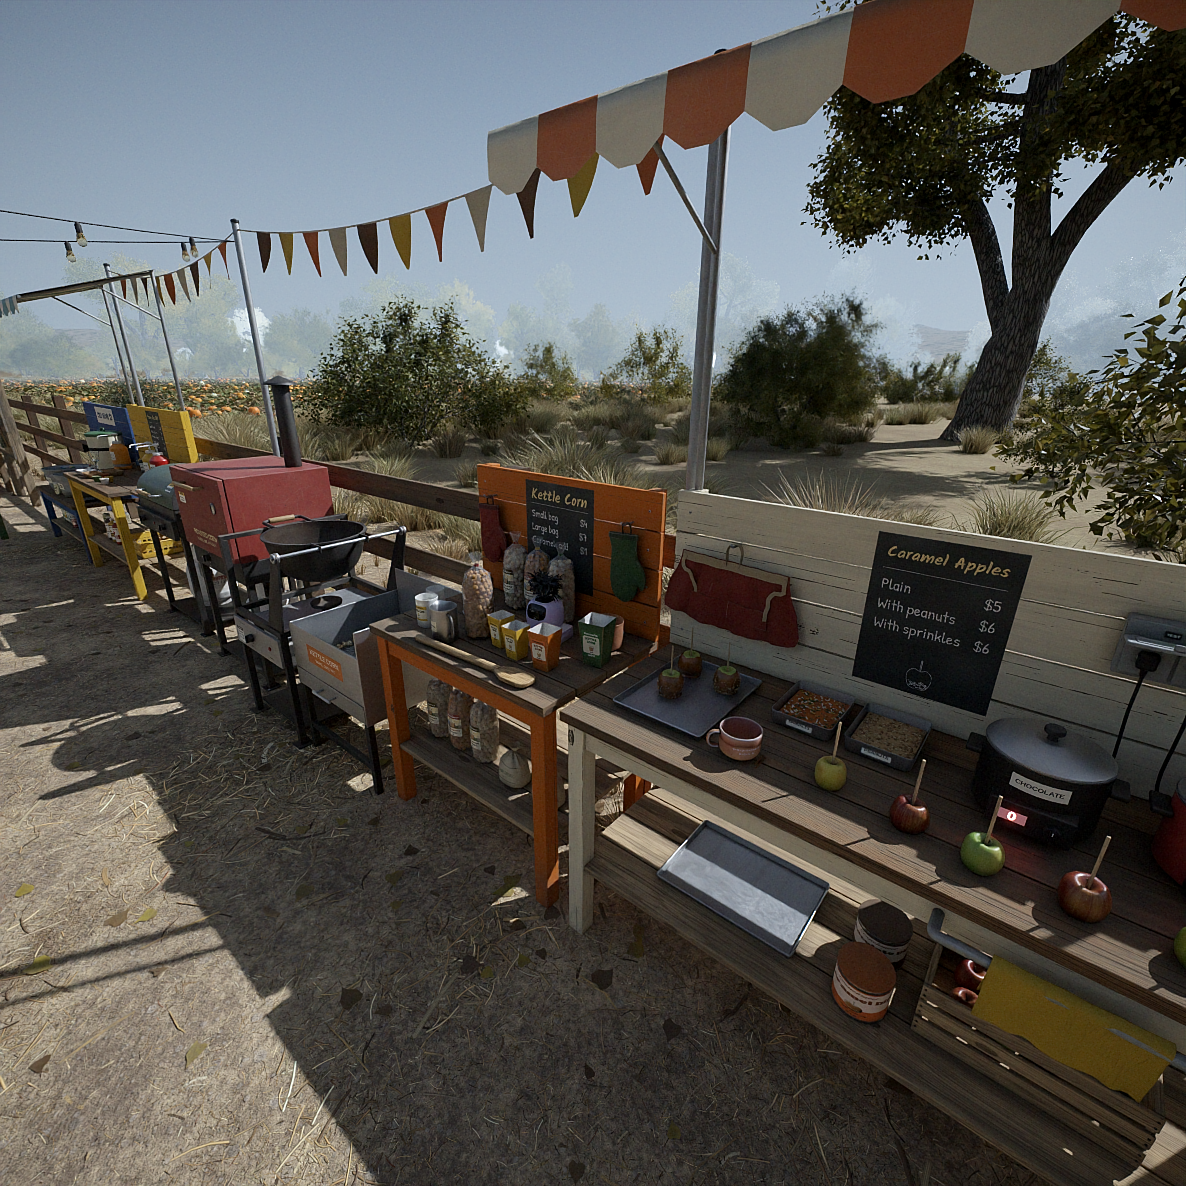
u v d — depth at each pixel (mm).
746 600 1846
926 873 1171
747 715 1701
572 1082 1582
